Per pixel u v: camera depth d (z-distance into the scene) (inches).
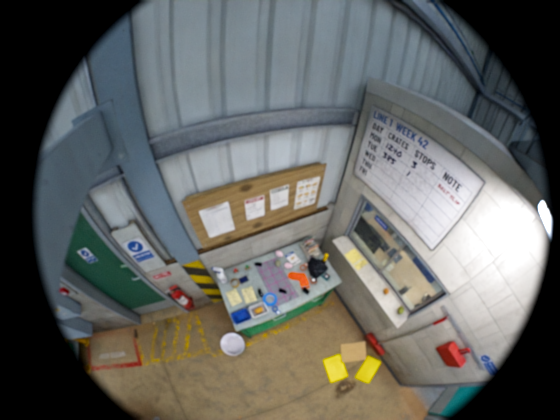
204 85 28.26
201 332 76.29
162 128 29.53
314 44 30.60
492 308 21.88
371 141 48.67
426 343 43.36
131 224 36.93
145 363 54.43
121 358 50.17
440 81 55.49
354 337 80.72
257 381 62.57
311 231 82.09
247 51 26.89
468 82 65.74
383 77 45.07
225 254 64.03
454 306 33.71
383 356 68.38
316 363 71.13
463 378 25.18
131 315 64.57
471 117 98.37
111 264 44.71
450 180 30.76
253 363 69.20
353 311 85.89
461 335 29.88
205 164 40.80
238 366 67.01
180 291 61.61
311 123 46.81
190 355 66.04
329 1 21.95
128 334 62.40
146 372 50.84
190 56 22.41
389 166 46.06
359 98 47.91
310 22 26.36
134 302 64.22
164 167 35.39
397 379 58.71
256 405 52.85
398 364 58.10
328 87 40.90
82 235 31.64
